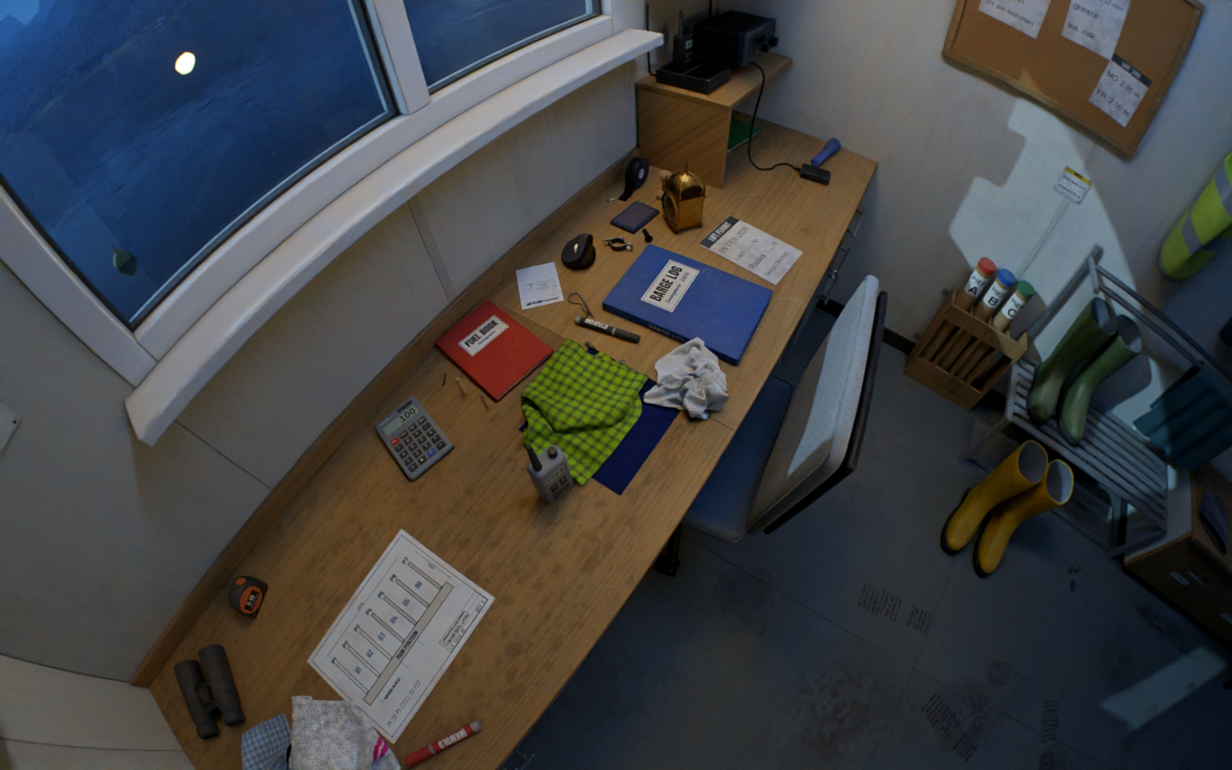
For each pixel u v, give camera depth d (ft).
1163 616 3.226
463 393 2.969
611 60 2.753
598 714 3.925
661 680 4.060
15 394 1.015
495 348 3.115
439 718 1.997
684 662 4.134
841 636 4.088
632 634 4.319
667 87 3.495
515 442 2.796
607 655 4.225
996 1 2.238
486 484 2.666
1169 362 2.930
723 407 2.825
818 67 3.851
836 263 5.567
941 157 3.705
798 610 4.285
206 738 1.791
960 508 4.441
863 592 4.291
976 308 4.376
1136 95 1.842
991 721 3.295
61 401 1.226
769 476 3.095
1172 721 2.412
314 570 2.424
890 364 5.717
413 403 2.913
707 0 3.730
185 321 1.651
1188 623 3.015
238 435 2.178
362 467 2.766
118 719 1.502
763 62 3.828
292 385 2.381
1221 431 2.253
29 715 0.926
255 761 1.775
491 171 2.890
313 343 2.388
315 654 2.155
